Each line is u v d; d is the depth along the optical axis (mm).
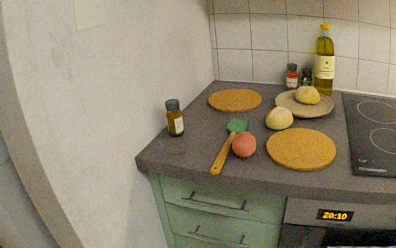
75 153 532
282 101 940
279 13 976
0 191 766
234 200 711
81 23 502
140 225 781
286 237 667
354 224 561
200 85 1094
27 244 858
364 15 822
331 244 617
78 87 525
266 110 903
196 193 755
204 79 1125
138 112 733
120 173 681
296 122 810
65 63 483
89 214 576
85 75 540
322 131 745
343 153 635
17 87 366
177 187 775
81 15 497
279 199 651
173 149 750
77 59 512
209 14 1093
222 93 1043
